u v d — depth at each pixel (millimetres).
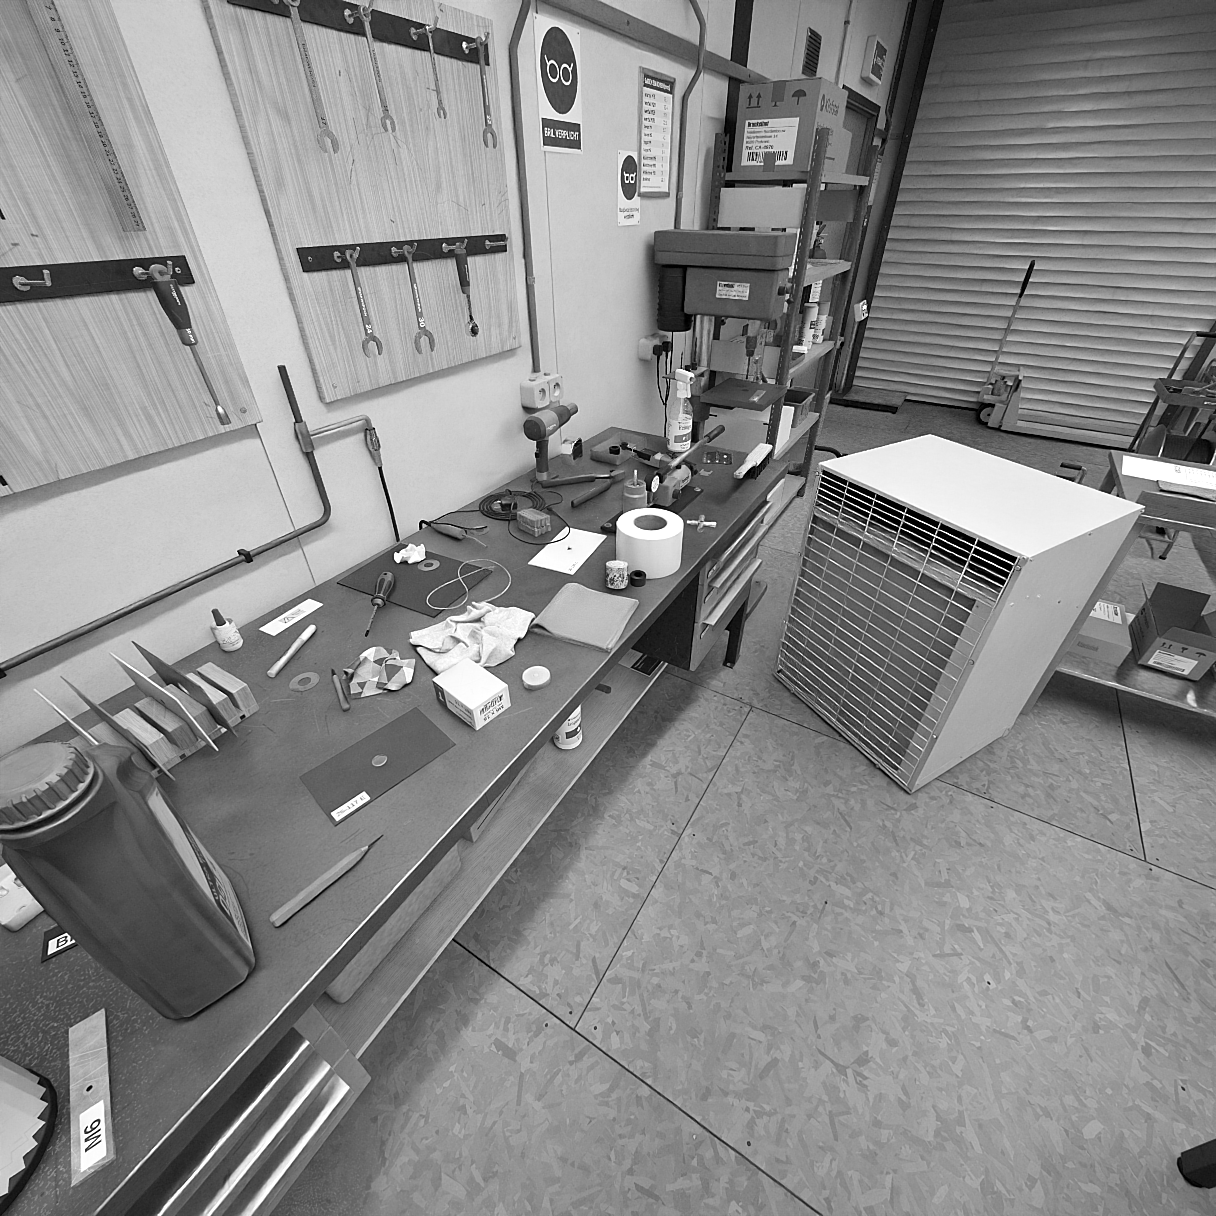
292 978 636
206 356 986
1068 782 1897
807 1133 1184
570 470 1822
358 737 920
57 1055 579
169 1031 596
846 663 1951
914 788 1828
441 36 1167
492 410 1658
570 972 1429
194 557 1084
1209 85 3650
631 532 1266
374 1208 1095
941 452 1850
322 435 1231
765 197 2216
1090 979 1419
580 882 1617
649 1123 1196
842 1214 1090
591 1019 1348
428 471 1519
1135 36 3704
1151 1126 1194
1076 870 1649
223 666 1059
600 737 1759
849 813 1800
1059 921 1532
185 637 1114
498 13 1286
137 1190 518
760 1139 1176
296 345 1127
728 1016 1353
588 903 1569
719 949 1474
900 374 5352
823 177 2137
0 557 852
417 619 1178
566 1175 1133
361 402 1287
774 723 2108
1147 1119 1203
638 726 2095
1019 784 1891
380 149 1134
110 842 479
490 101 1317
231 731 900
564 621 1160
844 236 4608
